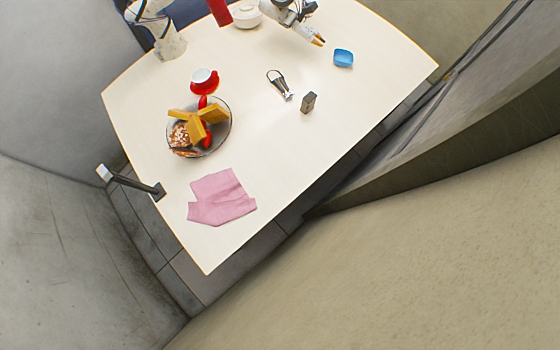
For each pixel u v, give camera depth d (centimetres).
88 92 79.6
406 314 11.7
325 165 75.3
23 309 23.8
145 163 72.5
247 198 70.2
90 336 51.0
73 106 75.8
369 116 80.3
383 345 10.8
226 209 69.6
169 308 126.1
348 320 16.8
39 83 43.8
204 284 144.2
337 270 29.9
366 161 120.4
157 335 93.4
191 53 83.4
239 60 82.9
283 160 74.9
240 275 147.1
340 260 32.6
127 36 74.0
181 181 71.9
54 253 60.7
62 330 38.3
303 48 85.9
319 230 72.7
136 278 118.5
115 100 77.5
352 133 78.3
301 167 74.8
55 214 75.3
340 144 77.2
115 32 65.6
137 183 55.6
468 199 15.3
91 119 95.2
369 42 89.9
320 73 83.2
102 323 64.0
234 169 73.6
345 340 14.3
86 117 90.4
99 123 103.6
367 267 23.2
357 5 98.0
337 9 95.1
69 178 105.9
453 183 20.2
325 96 80.9
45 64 40.5
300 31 73.9
